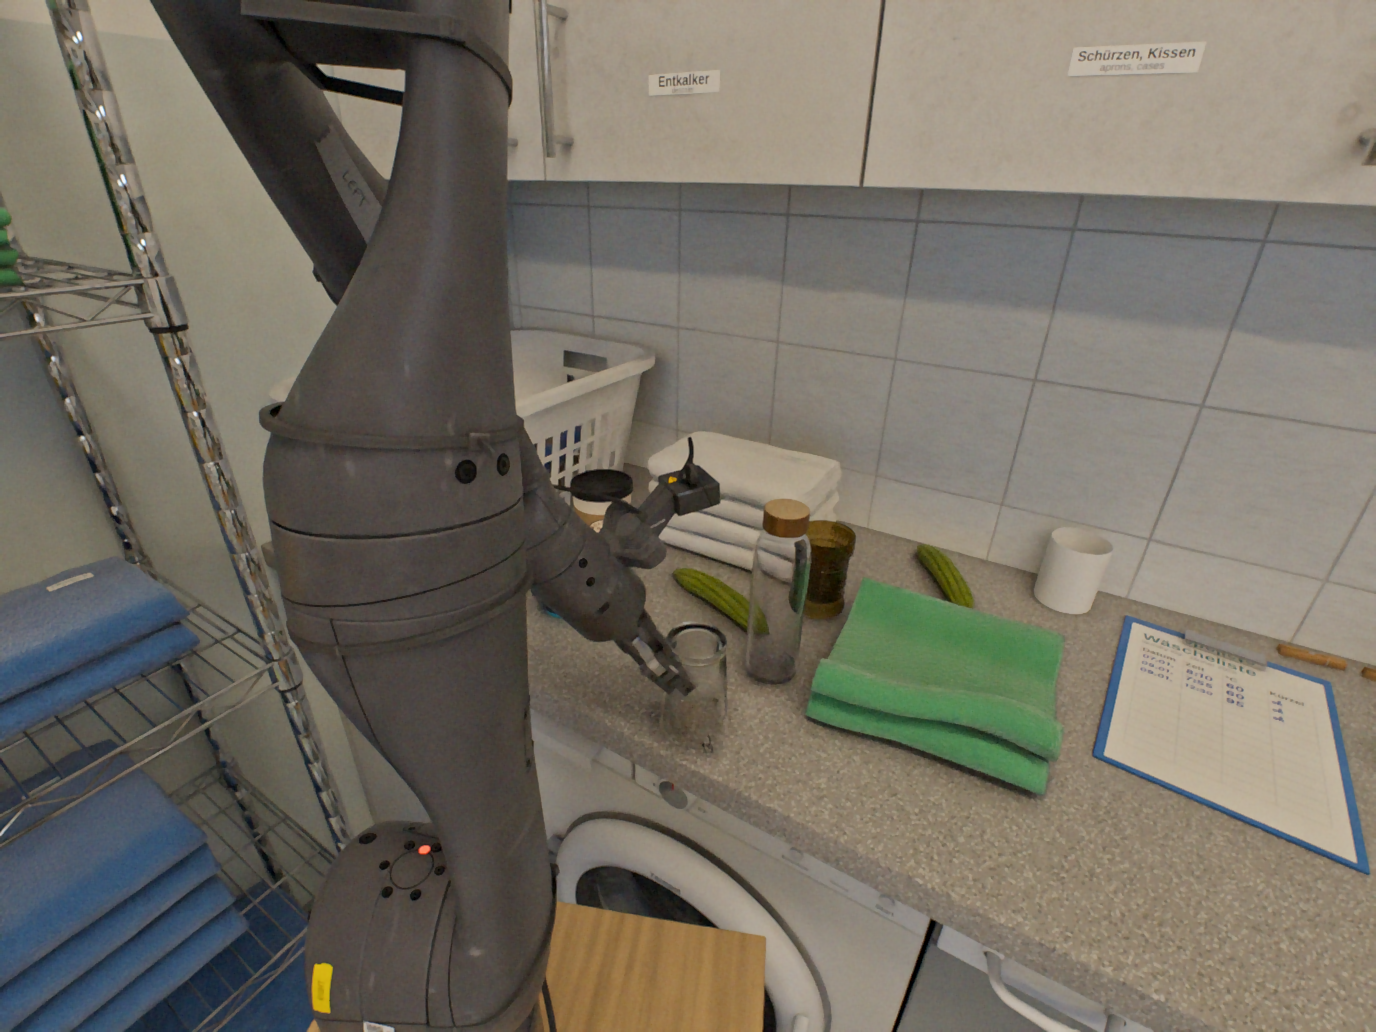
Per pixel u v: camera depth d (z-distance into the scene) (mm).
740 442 1068
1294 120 454
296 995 949
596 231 1193
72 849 669
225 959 990
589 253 1220
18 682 574
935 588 964
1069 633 870
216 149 853
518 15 749
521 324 1383
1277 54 446
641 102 711
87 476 823
